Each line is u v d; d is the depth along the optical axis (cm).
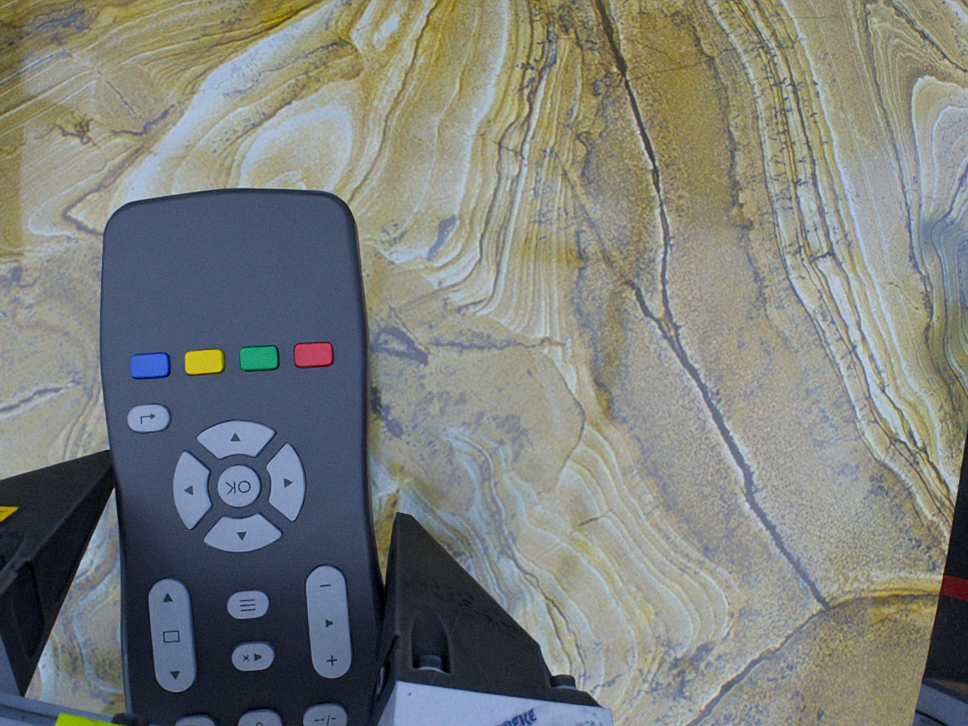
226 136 32.3
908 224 37.7
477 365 33.1
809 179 36.9
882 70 38.5
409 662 12.9
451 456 32.5
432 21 34.4
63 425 29.9
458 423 32.7
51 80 31.2
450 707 12.1
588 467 33.4
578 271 34.3
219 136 32.2
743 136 36.5
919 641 35.3
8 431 29.5
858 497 35.5
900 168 38.0
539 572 32.6
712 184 35.9
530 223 34.2
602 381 33.9
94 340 30.5
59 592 14.4
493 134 34.3
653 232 35.1
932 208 38.0
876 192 37.5
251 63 32.8
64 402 30.0
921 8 39.5
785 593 34.4
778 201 36.4
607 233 34.7
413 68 34.0
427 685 12.3
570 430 33.5
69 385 30.1
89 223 30.9
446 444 32.5
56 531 13.4
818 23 38.1
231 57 32.7
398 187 33.3
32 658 13.1
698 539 33.9
